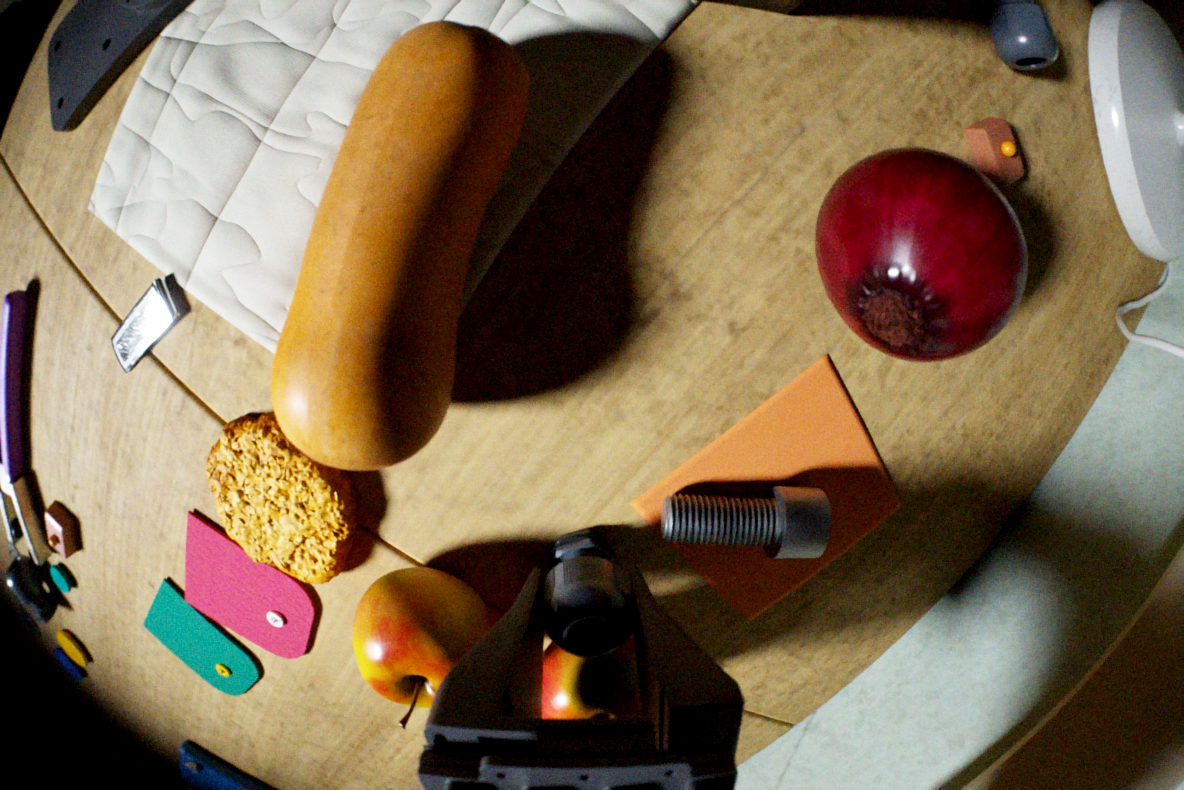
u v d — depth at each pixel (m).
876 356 0.199
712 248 0.169
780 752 0.296
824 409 0.201
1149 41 0.137
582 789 0.094
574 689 0.171
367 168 0.094
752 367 0.188
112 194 0.096
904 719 0.247
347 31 0.109
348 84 0.118
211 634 0.174
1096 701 0.140
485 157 0.111
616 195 0.155
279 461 0.146
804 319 0.186
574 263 0.161
